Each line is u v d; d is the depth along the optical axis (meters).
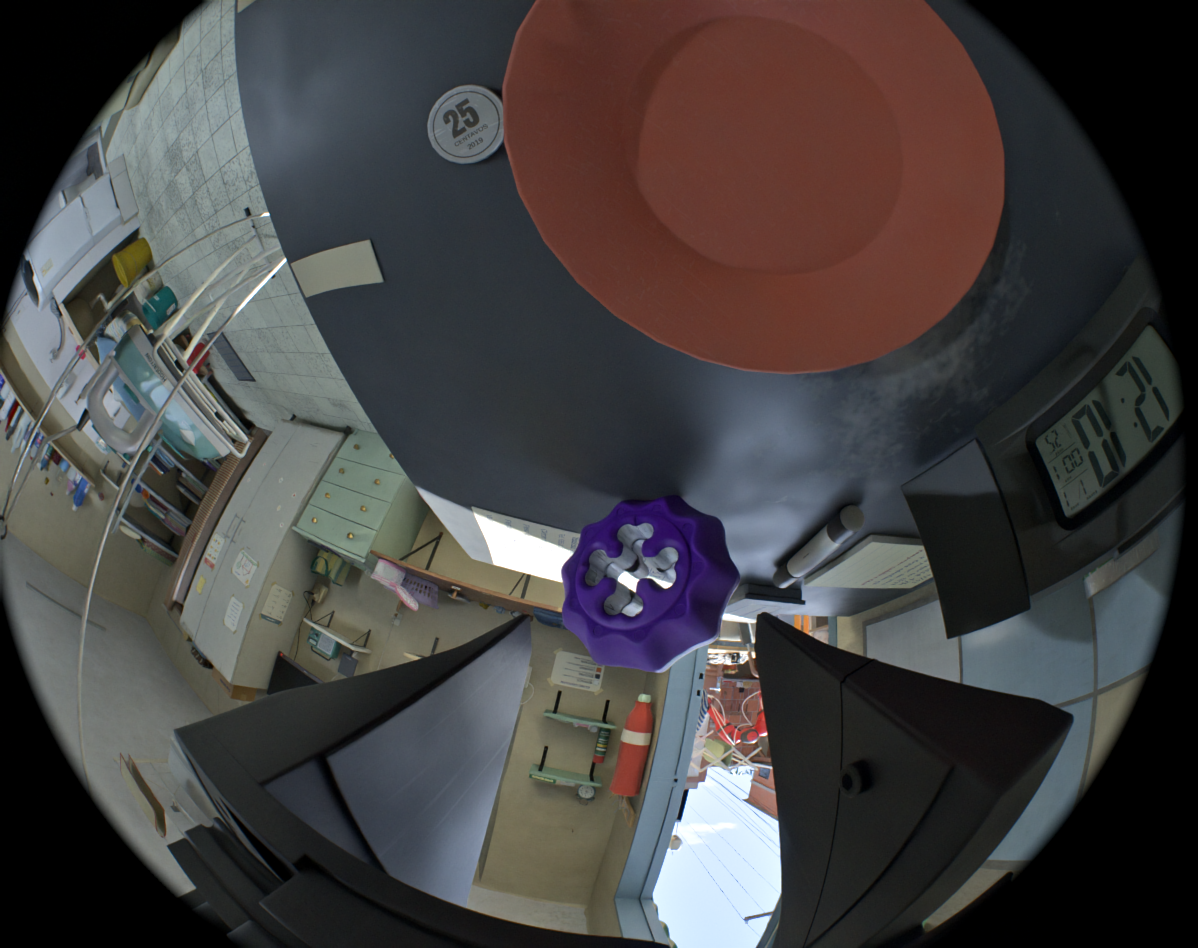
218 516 2.026
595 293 0.081
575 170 0.061
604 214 0.071
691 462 0.163
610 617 0.148
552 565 0.349
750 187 0.061
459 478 0.231
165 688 0.702
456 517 0.301
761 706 1.679
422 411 0.174
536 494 0.225
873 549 0.185
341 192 0.075
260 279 1.025
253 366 1.640
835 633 0.394
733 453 0.151
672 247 0.079
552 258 0.094
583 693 1.540
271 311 1.203
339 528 1.561
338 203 0.078
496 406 0.159
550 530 0.270
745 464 0.155
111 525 0.870
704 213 0.070
